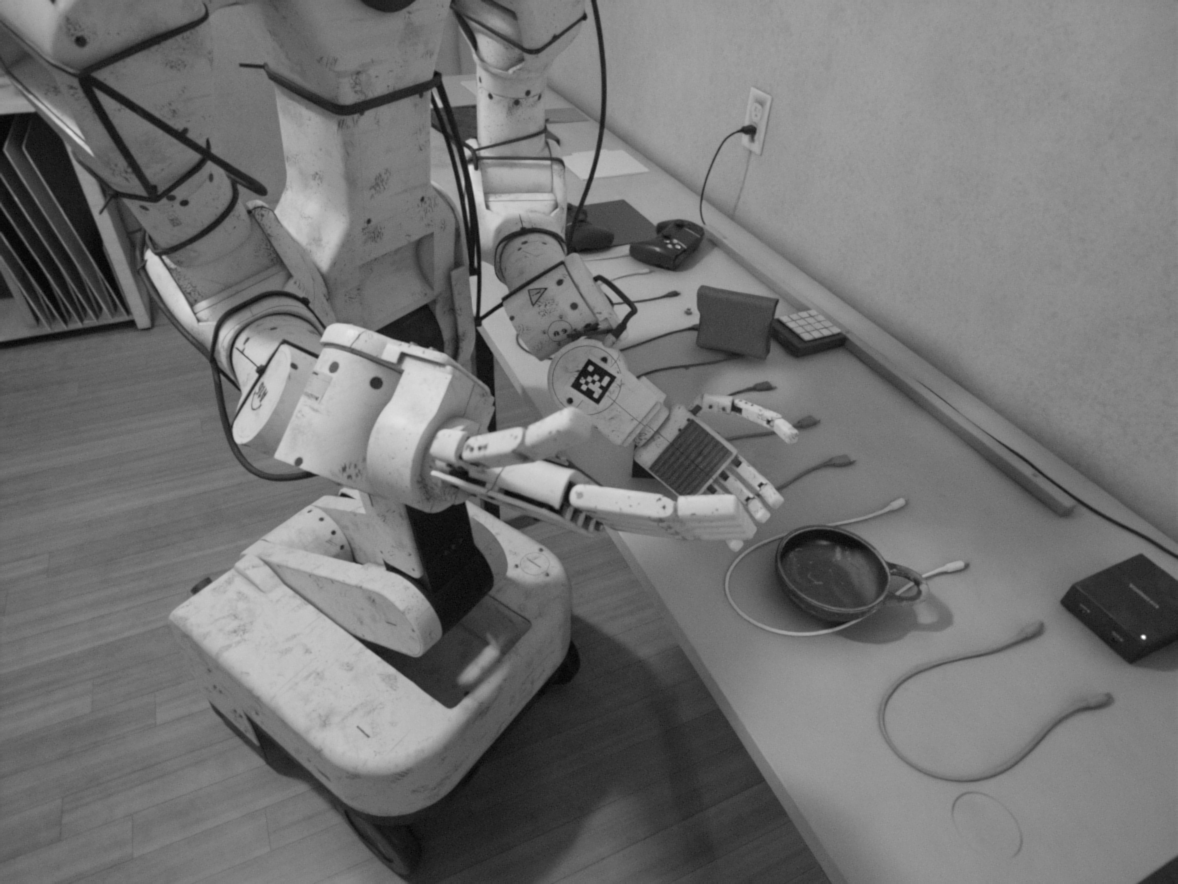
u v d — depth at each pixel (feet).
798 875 4.359
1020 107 3.292
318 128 2.256
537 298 2.515
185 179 2.012
